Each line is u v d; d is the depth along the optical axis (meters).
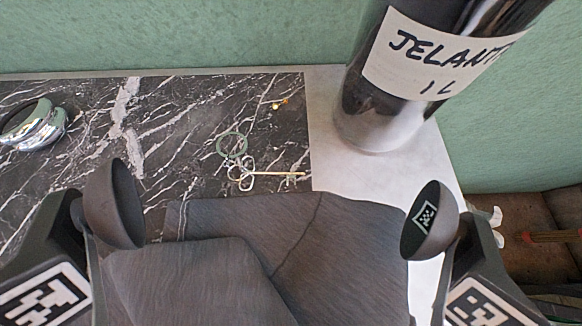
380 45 0.107
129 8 0.181
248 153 0.192
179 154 0.192
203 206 0.166
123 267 0.130
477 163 0.574
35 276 0.052
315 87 0.223
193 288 0.119
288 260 0.150
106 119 0.207
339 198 0.171
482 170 0.634
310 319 0.126
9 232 0.166
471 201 0.937
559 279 0.816
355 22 0.199
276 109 0.205
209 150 0.193
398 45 0.100
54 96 0.219
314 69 0.233
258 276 0.126
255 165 0.188
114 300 0.141
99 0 0.175
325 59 0.238
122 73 0.232
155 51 0.222
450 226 0.077
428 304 0.147
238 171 0.185
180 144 0.196
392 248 0.141
